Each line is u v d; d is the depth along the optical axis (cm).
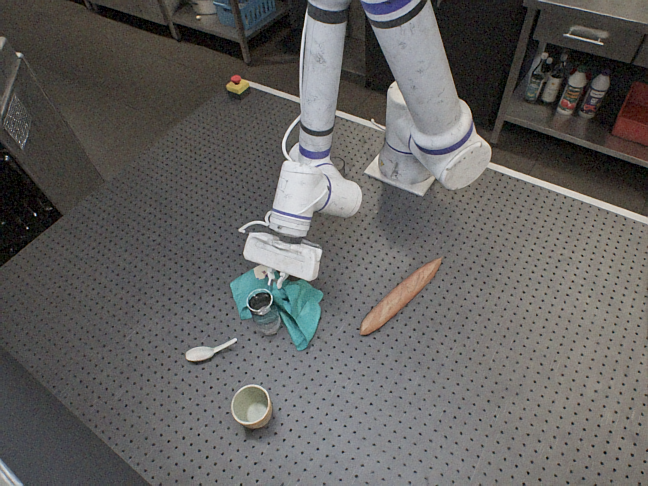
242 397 97.8
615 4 180.1
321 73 95.0
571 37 186.8
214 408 102.3
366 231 131.1
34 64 365.6
